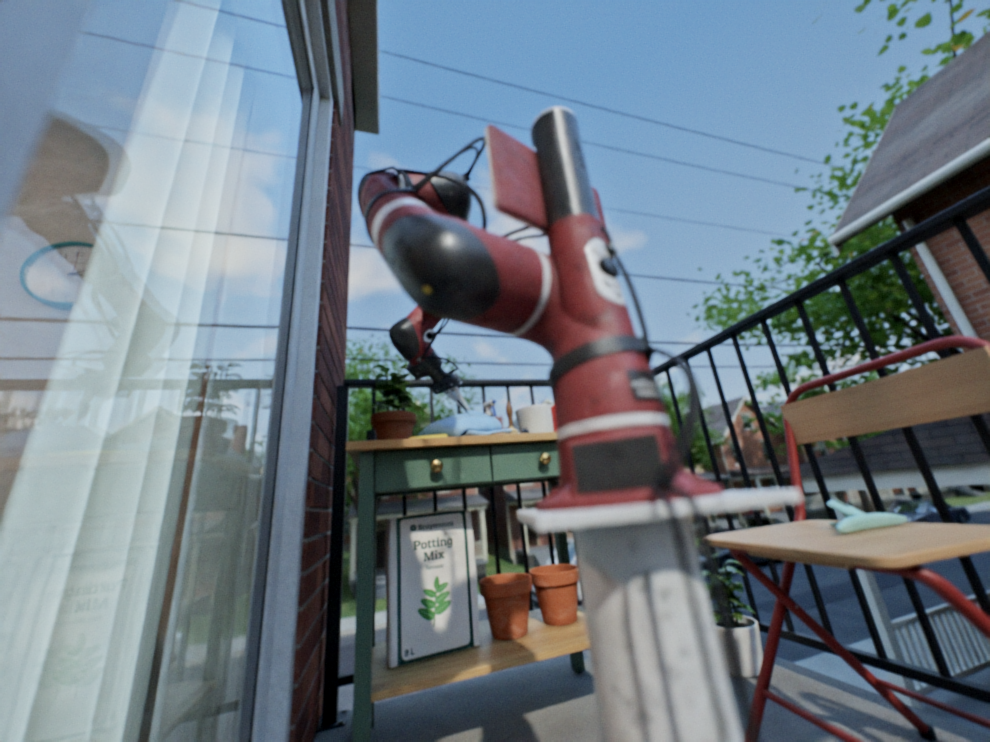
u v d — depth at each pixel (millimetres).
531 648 968
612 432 404
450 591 1034
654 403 425
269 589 789
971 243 780
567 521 321
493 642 1036
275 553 829
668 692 332
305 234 1124
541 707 1066
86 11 260
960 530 615
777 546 658
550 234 550
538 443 1125
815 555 593
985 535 562
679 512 328
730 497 334
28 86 218
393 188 605
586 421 421
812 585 1068
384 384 1260
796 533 758
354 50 2041
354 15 1898
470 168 782
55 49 236
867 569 578
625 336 454
